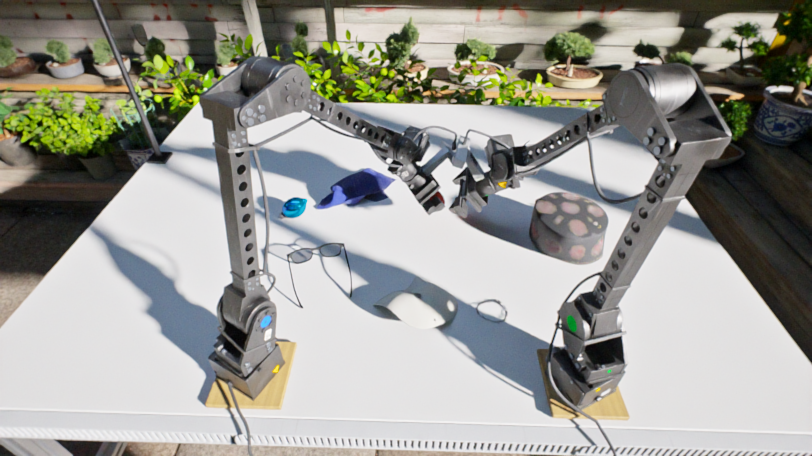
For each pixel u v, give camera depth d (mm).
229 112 555
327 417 791
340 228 1185
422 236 1162
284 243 1138
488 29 2342
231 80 609
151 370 859
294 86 612
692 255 1115
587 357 759
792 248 1741
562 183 1352
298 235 1162
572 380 767
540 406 809
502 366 871
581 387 755
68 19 2362
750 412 803
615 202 660
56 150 2190
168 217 1215
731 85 2305
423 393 827
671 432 777
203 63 2495
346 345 905
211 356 796
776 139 2030
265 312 744
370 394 824
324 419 792
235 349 793
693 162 514
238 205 637
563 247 1054
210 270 1064
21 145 2285
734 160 2103
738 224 1845
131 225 1188
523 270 1071
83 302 986
